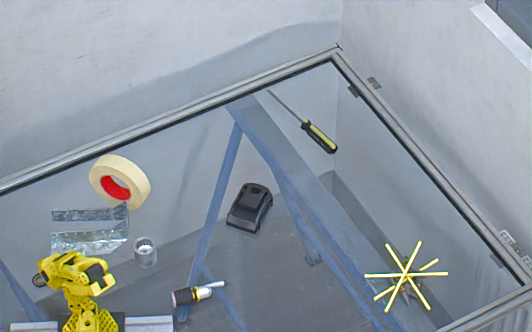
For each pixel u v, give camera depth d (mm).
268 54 3713
